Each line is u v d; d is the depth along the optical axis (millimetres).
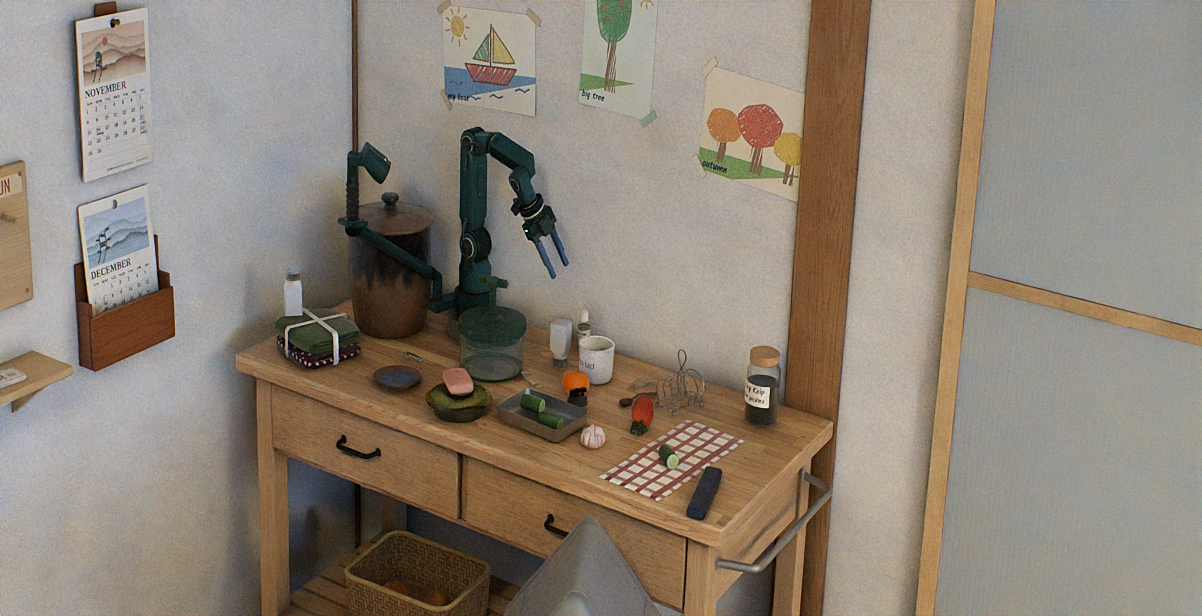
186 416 4102
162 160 3877
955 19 3525
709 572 3447
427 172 4417
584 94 4081
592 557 3216
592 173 4125
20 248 3516
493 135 4072
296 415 4006
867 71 3661
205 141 3998
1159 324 3389
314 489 4634
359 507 4828
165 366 4004
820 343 3861
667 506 3446
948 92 3569
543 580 3295
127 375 3892
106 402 3844
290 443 4039
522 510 3676
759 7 3772
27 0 3443
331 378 3940
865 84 3671
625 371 4085
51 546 3763
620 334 4185
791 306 3882
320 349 3978
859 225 3753
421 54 4341
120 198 3767
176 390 4053
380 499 4780
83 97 3589
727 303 3991
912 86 3611
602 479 3541
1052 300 3503
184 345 4052
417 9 4316
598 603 3120
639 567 3530
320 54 4337
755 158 3861
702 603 3465
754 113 3836
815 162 3767
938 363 3720
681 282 4050
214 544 4281
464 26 4243
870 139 3693
